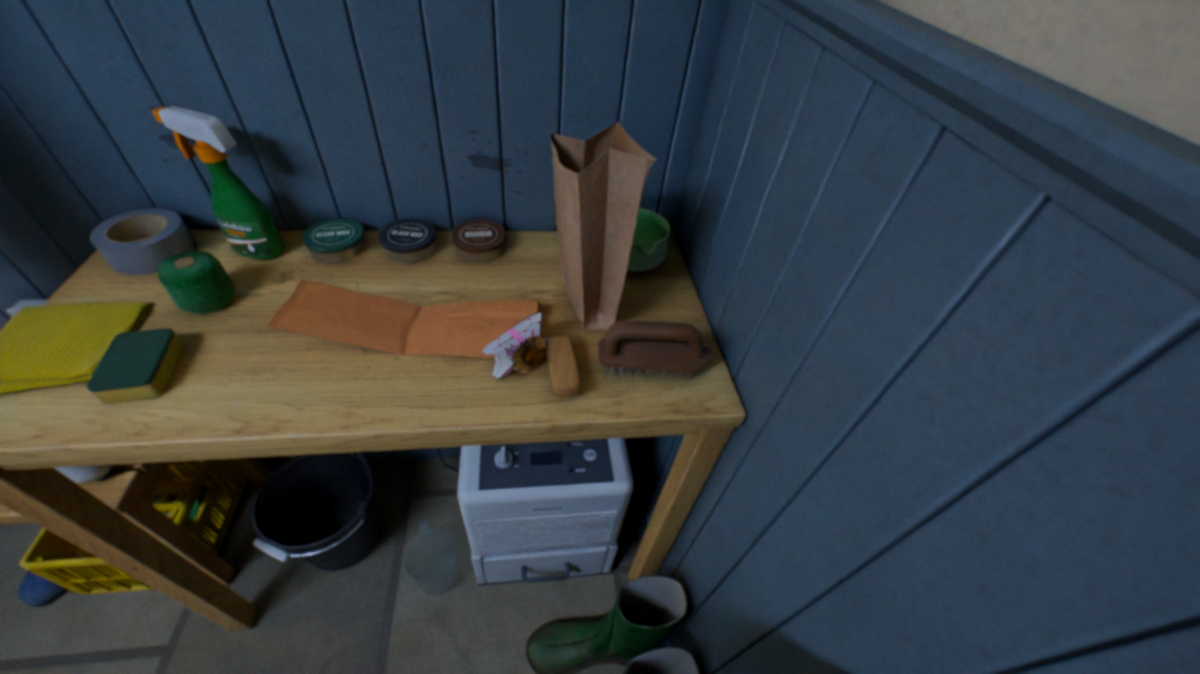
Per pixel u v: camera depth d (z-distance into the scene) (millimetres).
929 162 352
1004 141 292
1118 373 244
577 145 613
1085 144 241
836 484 468
